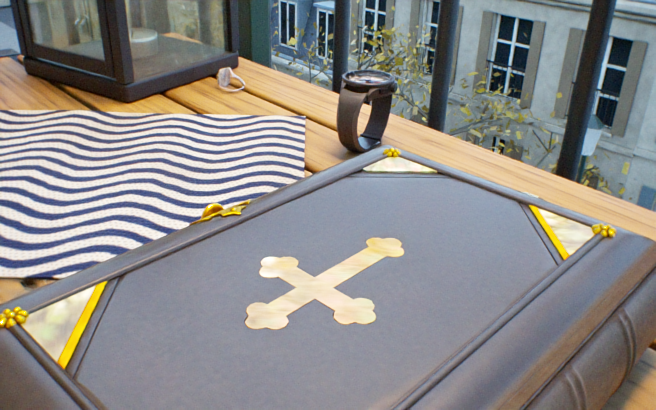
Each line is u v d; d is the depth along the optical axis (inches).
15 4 17.99
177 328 6.13
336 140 14.98
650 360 8.40
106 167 13.20
